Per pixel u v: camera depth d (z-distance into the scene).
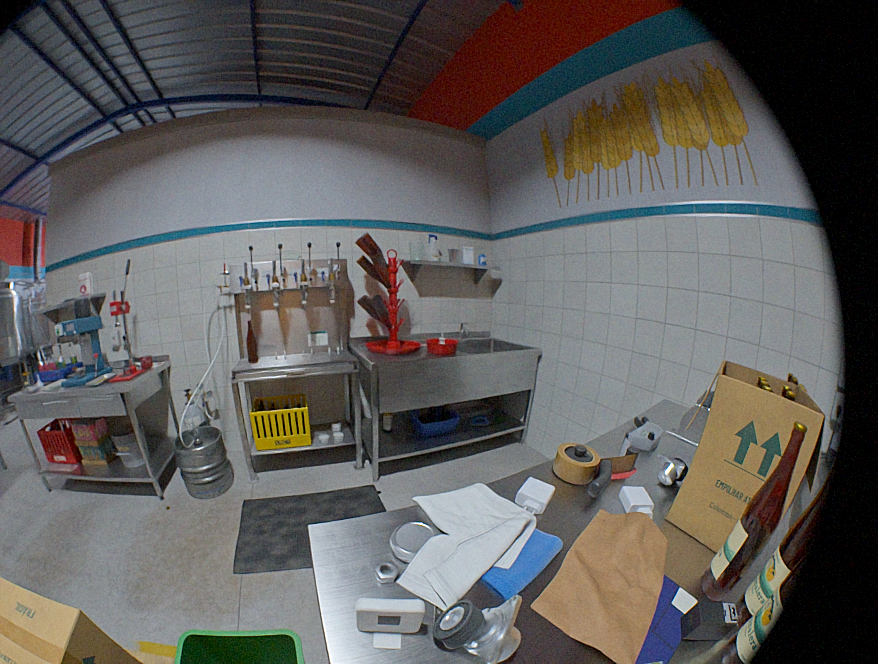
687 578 0.140
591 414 1.465
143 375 1.478
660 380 0.952
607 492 0.404
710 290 0.583
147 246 1.652
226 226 1.781
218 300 1.907
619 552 0.251
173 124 1.380
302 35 1.724
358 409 1.864
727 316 0.505
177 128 1.407
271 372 1.671
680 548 0.197
